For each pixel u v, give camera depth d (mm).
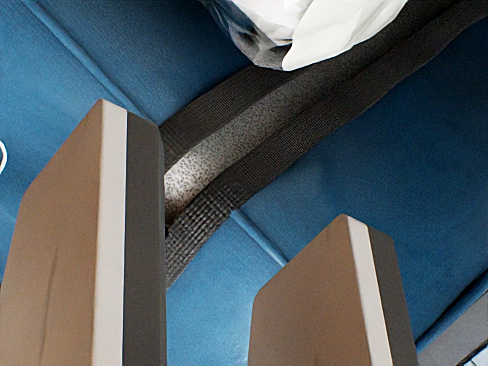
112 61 466
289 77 512
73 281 131
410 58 562
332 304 155
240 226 457
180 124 464
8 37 470
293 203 466
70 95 466
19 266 149
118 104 463
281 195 466
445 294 487
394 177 505
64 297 132
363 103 523
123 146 144
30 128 488
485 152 548
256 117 501
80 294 128
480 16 615
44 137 487
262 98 501
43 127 484
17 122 490
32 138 490
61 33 464
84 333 123
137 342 123
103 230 132
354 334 148
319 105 509
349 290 153
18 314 142
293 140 488
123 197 137
